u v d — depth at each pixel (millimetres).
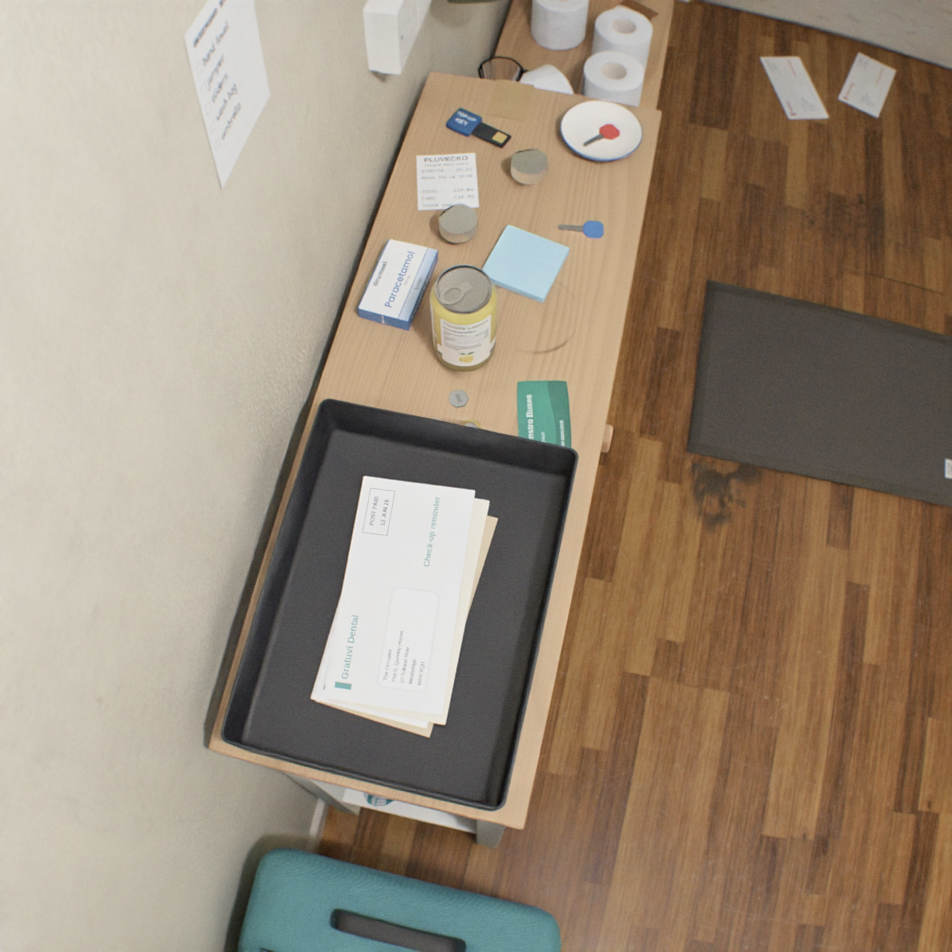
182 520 776
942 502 1847
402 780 880
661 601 1782
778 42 2343
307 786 1279
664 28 1717
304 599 944
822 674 1730
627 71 1540
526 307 1073
